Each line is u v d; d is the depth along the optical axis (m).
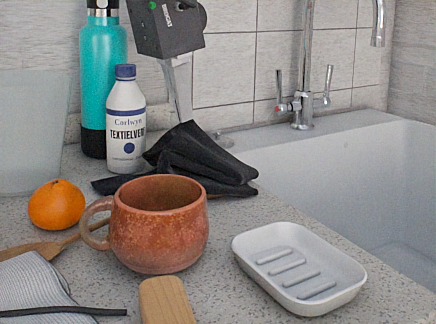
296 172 0.956
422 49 1.175
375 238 1.116
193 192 0.496
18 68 0.751
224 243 0.507
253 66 0.998
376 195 1.103
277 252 0.476
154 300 0.362
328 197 1.014
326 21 1.095
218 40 0.940
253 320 0.392
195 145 0.635
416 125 1.112
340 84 1.153
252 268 0.427
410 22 1.199
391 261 1.082
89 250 0.486
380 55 1.219
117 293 0.421
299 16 1.047
